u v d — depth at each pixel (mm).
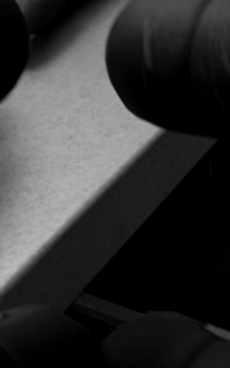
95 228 349
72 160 371
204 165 1435
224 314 1434
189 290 1499
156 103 76
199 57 70
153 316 88
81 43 473
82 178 357
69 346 84
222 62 69
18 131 399
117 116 397
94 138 384
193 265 1515
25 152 382
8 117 412
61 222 333
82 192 349
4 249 324
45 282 326
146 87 76
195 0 73
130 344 84
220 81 69
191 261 1501
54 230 329
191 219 1449
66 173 362
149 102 77
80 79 435
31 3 463
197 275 1529
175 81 73
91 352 85
